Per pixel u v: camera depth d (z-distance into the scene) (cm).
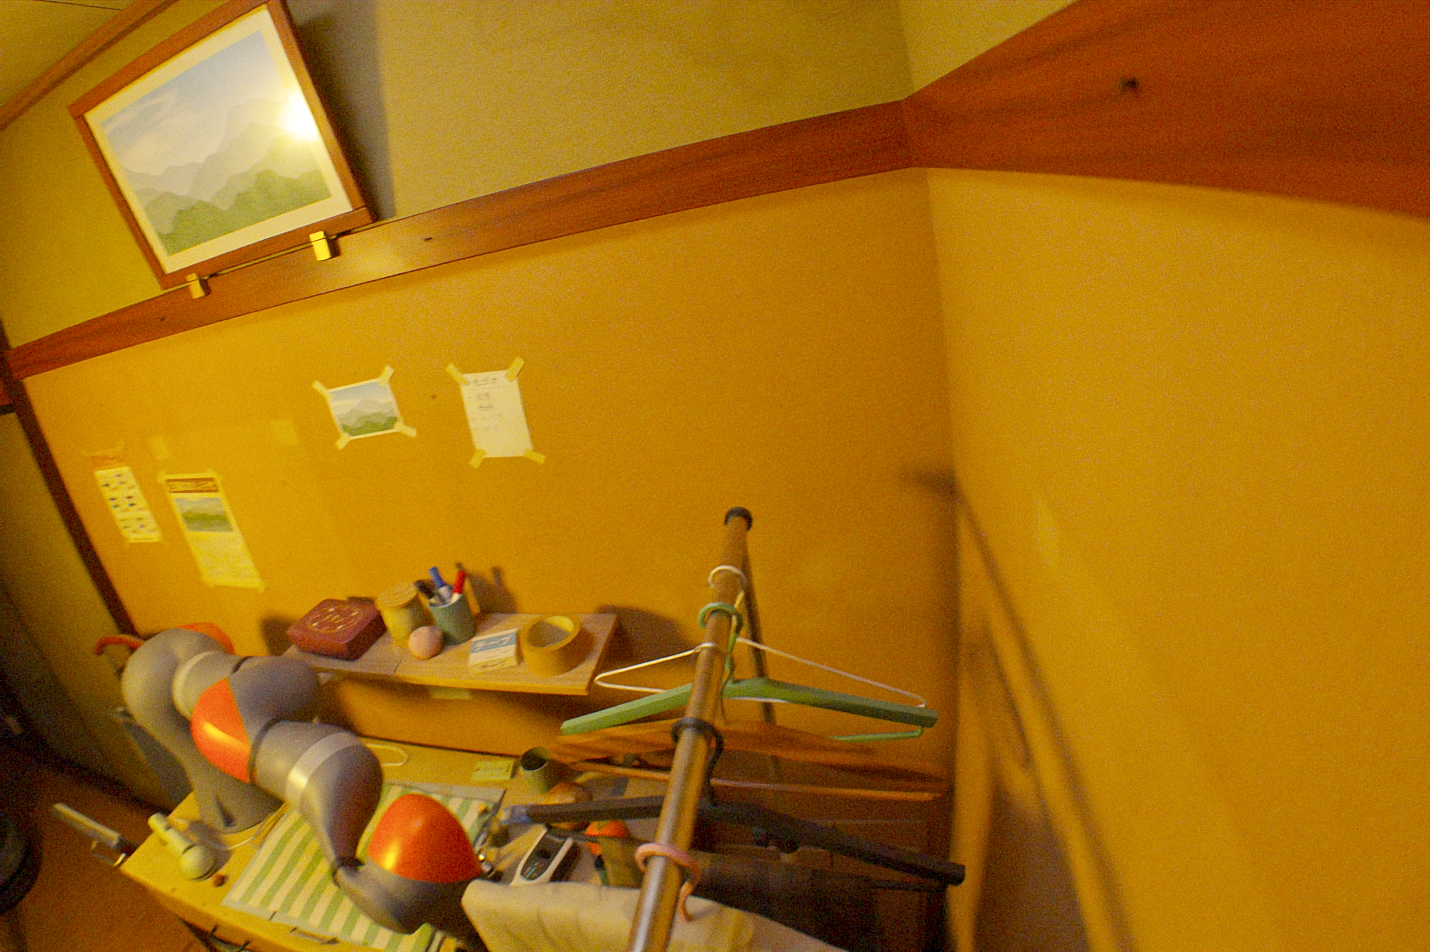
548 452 102.4
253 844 108.3
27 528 167.3
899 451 87.1
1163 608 27.2
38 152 115.3
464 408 104.1
